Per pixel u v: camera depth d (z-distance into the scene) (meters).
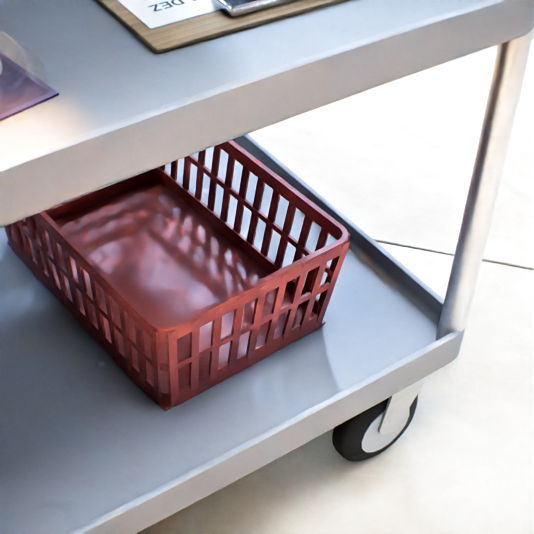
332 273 1.002
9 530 0.857
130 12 0.761
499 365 1.241
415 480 1.113
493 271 1.361
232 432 0.951
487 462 1.135
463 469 1.126
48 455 0.917
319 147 1.532
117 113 0.673
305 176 1.480
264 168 1.050
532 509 1.091
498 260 1.377
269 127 1.561
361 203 1.445
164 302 1.061
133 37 0.742
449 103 1.640
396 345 1.041
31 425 0.940
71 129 0.658
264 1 0.768
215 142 0.680
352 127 1.574
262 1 0.768
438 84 1.678
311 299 1.006
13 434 0.931
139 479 0.906
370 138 1.557
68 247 0.958
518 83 0.851
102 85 0.695
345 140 1.549
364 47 0.713
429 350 1.009
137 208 1.164
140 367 0.957
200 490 0.905
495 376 1.228
